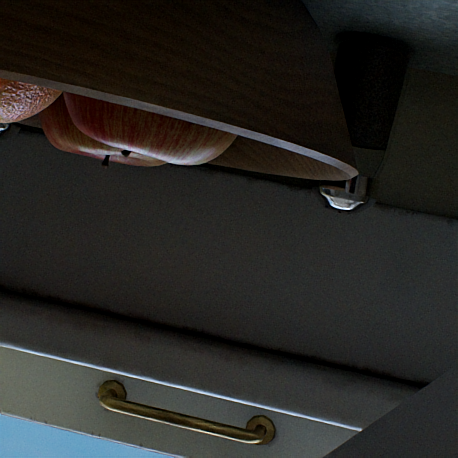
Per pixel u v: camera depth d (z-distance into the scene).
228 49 0.311
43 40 0.289
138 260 0.580
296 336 0.568
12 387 0.705
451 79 0.576
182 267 0.577
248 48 0.317
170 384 0.547
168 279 0.578
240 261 0.573
